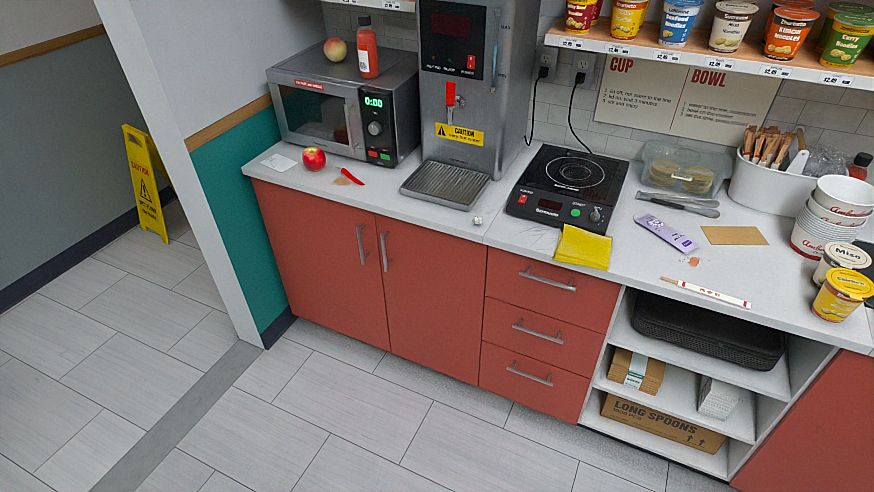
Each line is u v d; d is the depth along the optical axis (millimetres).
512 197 1510
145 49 1382
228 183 1781
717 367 1448
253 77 1752
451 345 1882
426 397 2061
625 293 1679
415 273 1717
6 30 2158
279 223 1890
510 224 1486
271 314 2228
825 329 1169
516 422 1971
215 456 1874
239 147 1781
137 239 2868
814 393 1300
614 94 1657
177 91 1496
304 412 2012
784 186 1446
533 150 1823
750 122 1531
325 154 1812
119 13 1341
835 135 1457
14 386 2116
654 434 1803
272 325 2251
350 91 1588
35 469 1841
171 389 2099
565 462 1846
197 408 2030
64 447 1905
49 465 1852
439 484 1789
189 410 2023
